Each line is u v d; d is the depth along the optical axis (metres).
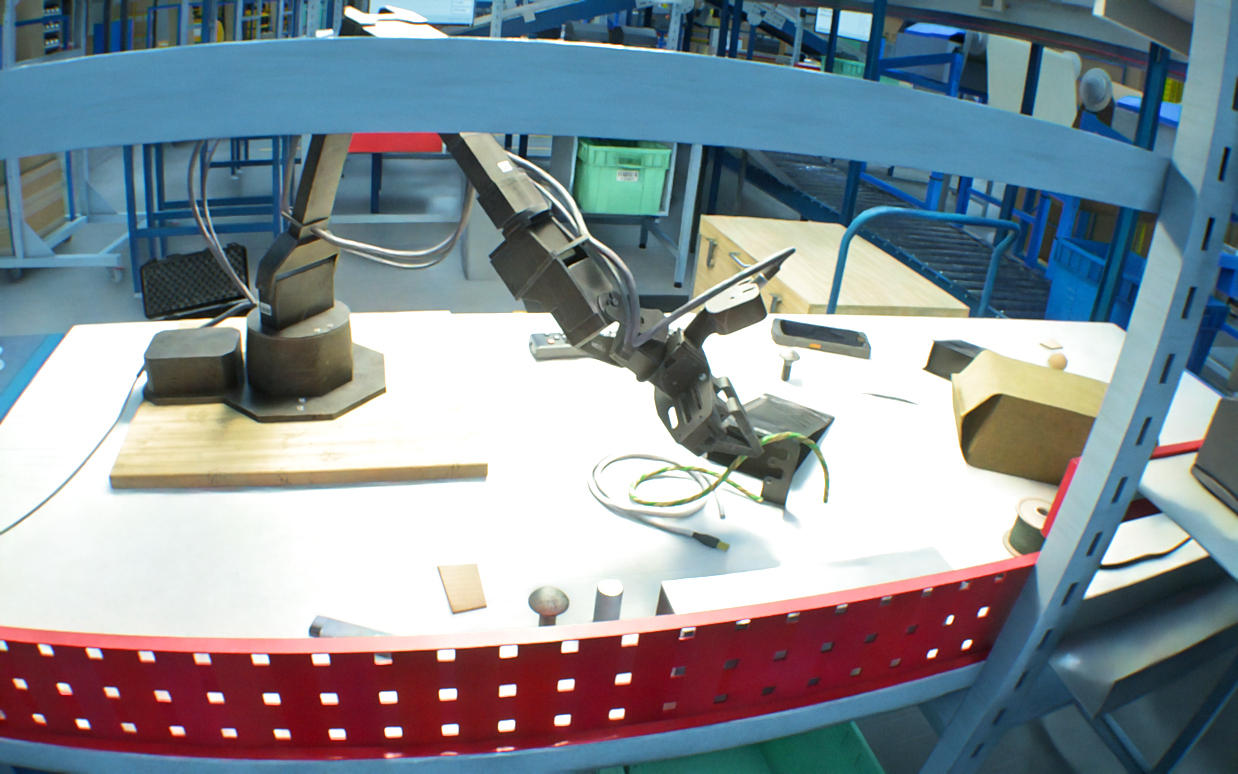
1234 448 0.469
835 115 0.345
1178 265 0.411
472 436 0.832
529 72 0.306
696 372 0.697
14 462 0.694
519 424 0.900
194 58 0.266
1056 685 1.200
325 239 0.804
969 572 0.539
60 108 0.257
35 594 0.538
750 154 3.817
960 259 3.186
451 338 1.045
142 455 0.720
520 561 0.688
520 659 0.469
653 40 4.142
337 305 0.902
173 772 0.444
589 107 0.318
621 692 0.506
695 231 4.556
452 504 0.752
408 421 0.845
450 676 0.463
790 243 2.551
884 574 0.560
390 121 0.301
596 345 1.065
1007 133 0.370
